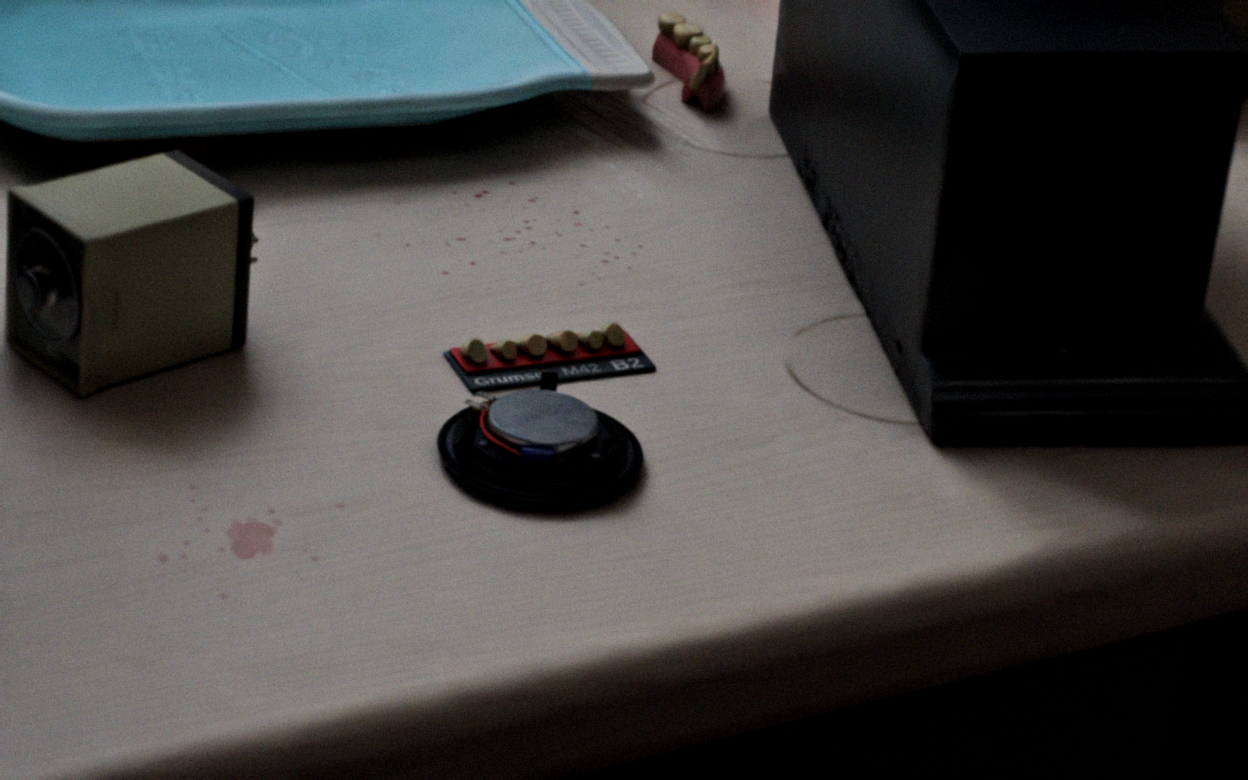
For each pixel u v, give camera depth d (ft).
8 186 3.403
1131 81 3.017
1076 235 3.089
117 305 3.008
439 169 3.537
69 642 2.676
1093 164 3.054
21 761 2.527
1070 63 2.997
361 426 3.032
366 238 3.374
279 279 3.276
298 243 3.350
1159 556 2.999
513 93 3.558
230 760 2.575
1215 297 3.440
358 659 2.694
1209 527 3.032
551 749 2.726
